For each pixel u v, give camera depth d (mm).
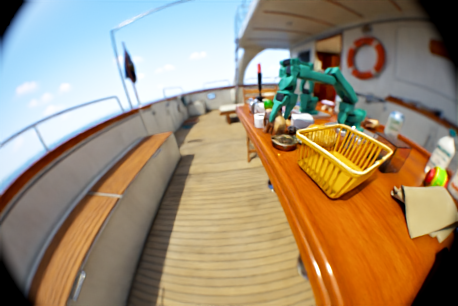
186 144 2080
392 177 124
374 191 124
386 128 231
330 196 141
